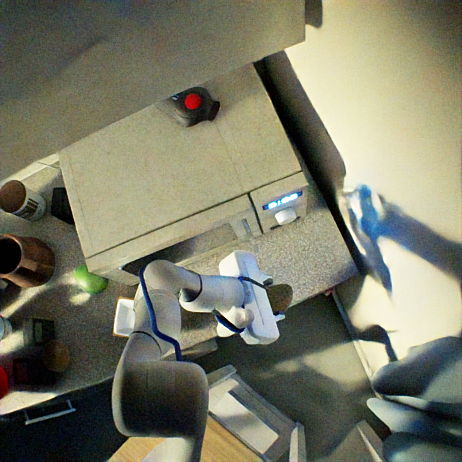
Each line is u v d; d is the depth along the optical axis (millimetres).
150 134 959
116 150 962
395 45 458
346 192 1003
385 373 626
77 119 640
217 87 963
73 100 595
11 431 2036
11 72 490
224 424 1076
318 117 949
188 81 668
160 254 983
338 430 1860
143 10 493
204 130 945
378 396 1798
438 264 619
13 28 430
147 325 635
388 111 568
